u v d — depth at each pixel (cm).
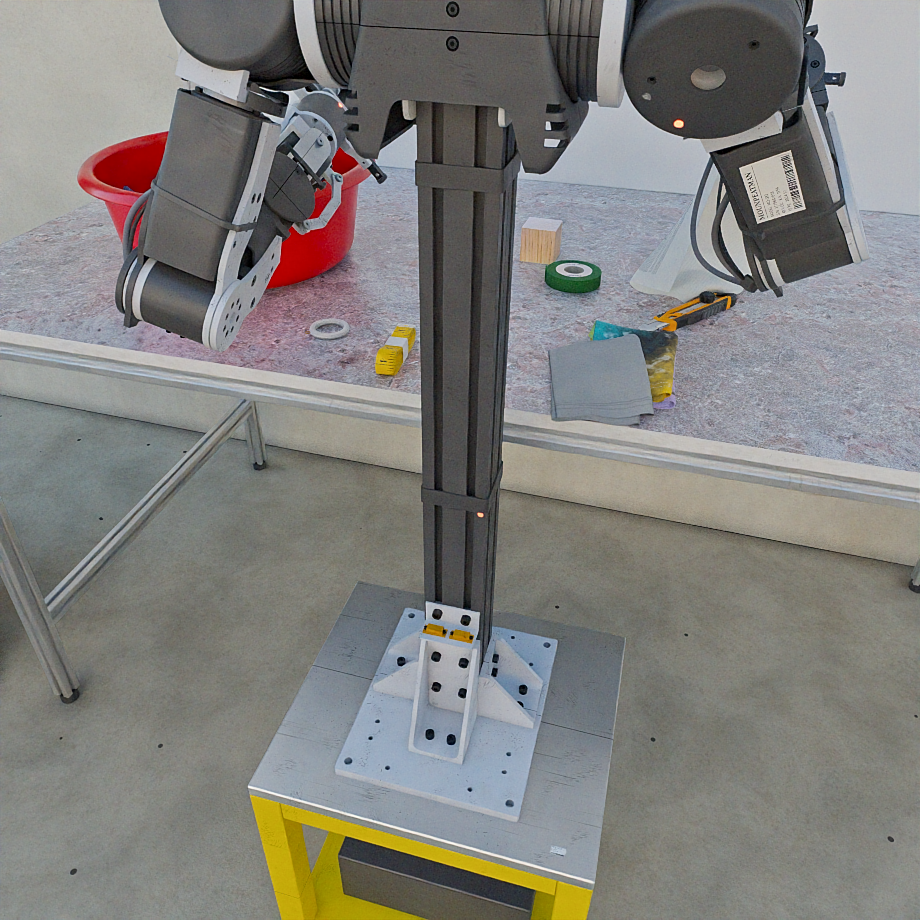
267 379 87.2
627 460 81.6
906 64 122.1
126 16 158.7
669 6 42.5
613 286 107.0
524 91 47.2
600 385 81.6
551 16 45.2
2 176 189.7
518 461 193.7
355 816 78.8
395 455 204.0
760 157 51.9
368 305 100.9
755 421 79.4
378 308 100.2
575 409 79.1
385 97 49.5
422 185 54.5
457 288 58.5
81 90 170.8
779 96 45.5
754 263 62.6
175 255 57.0
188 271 57.3
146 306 59.2
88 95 171.0
